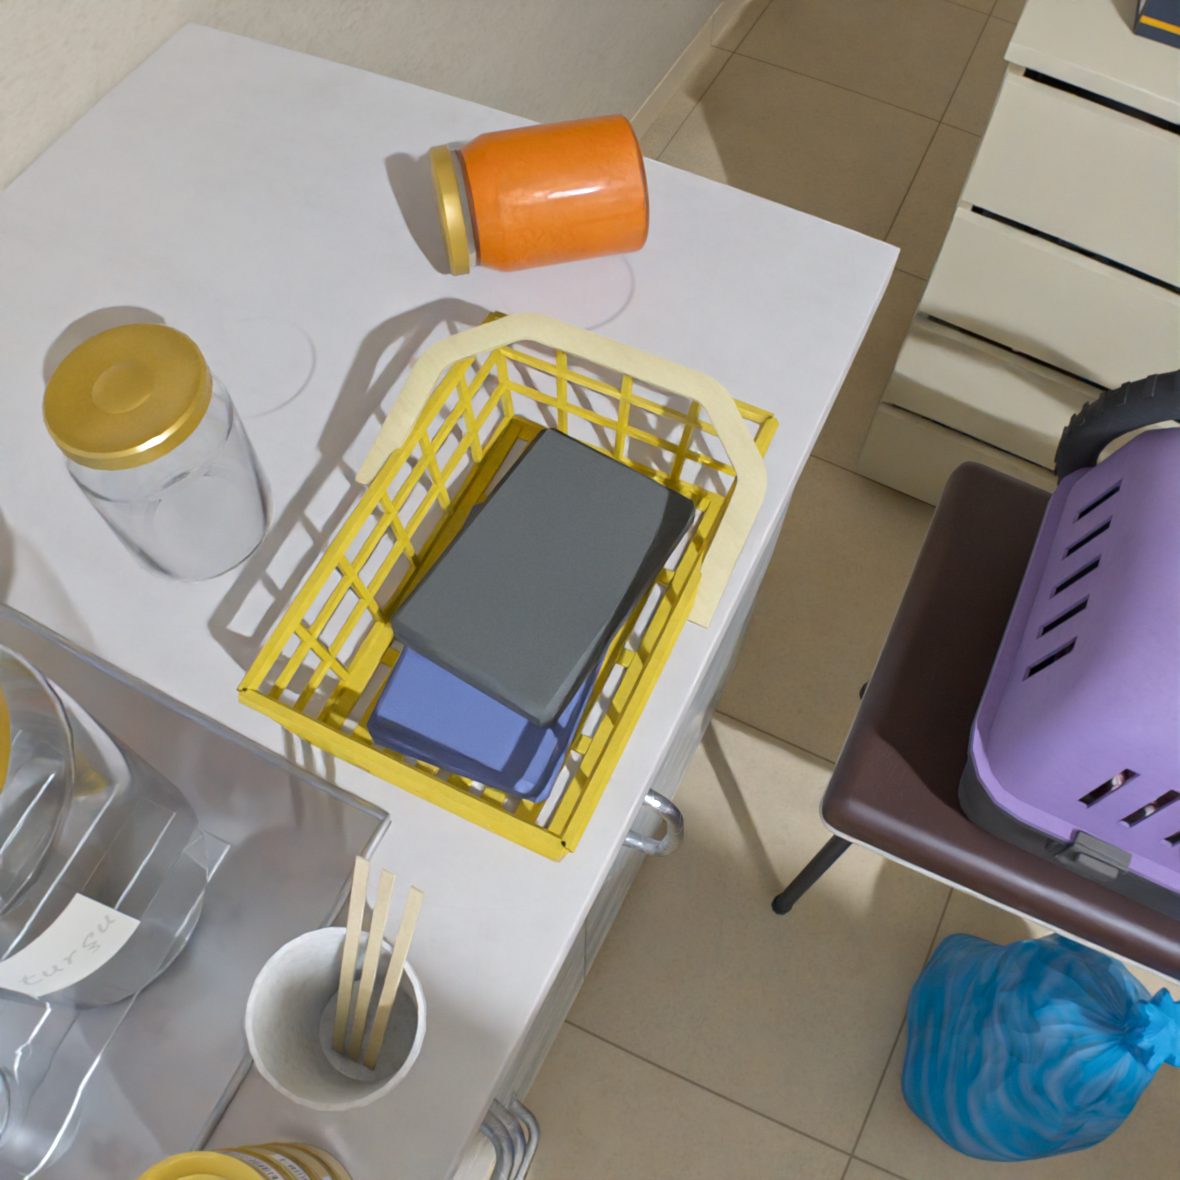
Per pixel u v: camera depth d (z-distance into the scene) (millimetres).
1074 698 656
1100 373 1245
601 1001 1333
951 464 1521
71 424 490
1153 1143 1247
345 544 515
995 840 876
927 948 1368
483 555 553
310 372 667
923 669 948
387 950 429
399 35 1156
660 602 592
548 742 530
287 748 552
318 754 551
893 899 1398
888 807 889
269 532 612
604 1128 1260
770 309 697
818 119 2123
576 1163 1240
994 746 736
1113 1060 925
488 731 532
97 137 775
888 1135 1257
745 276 711
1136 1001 879
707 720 1343
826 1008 1331
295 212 734
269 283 702
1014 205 1109
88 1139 457
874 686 953
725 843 1432
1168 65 945
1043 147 1032
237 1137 463
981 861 869
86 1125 459
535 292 700
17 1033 476
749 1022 1323
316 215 732
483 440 644
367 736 553
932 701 934
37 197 744
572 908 517
